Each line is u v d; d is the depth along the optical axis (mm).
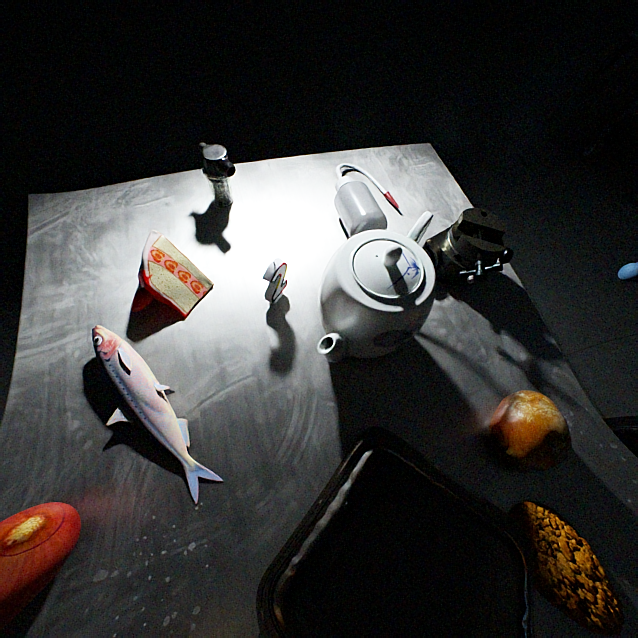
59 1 2250
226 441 403
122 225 529
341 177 567
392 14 2886
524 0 3026
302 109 2109
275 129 1989
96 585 332
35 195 540
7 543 286
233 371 442
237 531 362
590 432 451
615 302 1663
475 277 448
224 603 331
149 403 388
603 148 2249
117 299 471
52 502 324
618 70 2030
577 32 2826
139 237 522
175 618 325
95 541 344
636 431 596
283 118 2046
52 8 2212
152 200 558
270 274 428
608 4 2923
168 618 325
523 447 387
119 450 385
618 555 393
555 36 2823
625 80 2007
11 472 367
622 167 2163
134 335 450
